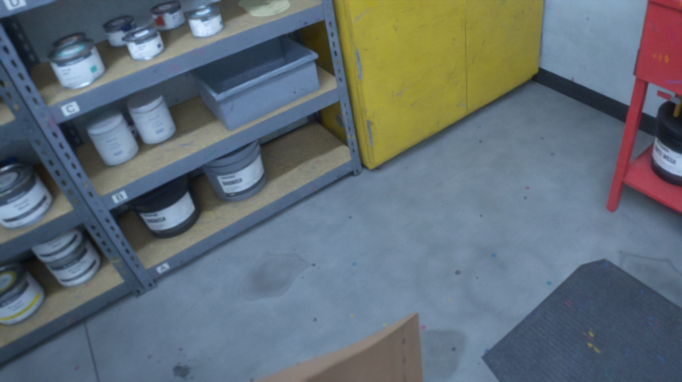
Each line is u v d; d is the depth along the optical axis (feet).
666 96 4.664
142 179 4.654
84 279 4.899
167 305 5.032
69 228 4.311
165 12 4.839
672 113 5.251
